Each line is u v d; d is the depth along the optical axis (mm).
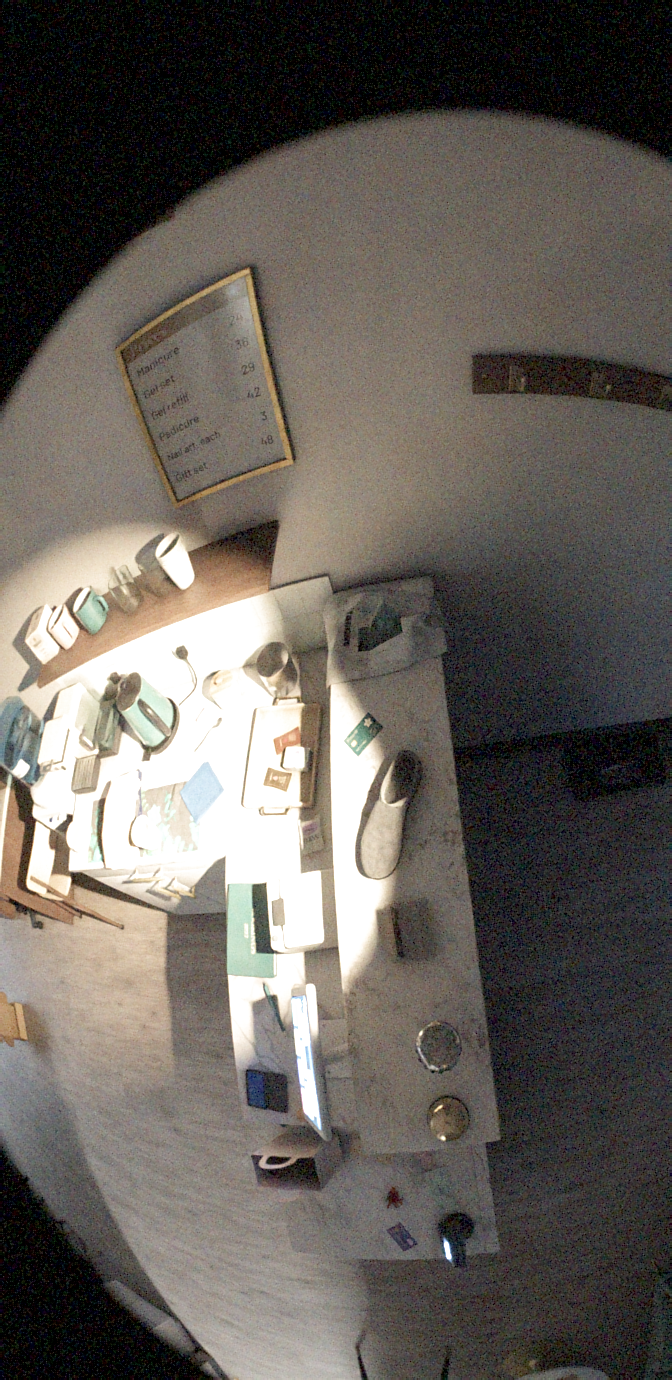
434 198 361
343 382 682
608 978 1849
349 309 547
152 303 346
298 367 625
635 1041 1743
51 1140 1240
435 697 1051
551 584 1287
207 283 382
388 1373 1016
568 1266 1344
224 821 1158
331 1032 973
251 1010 988
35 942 1775
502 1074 1718
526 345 662
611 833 2075
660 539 1148
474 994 832
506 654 1557
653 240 399
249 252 364
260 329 514
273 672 1317
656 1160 1526
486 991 1844
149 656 1162
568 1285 1296
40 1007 1622
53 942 1797
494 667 1613
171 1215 1307
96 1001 1715
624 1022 1777
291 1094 918
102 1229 1061
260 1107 890
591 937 1914
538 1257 1378
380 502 962
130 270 226
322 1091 690
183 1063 1666
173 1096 1594
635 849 2047
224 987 1818
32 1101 1313
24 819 1503
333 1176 952
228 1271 1224
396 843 895
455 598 1289
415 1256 864
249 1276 1237
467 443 861
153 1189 1351
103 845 1069
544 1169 1554
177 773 1209
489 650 1525
